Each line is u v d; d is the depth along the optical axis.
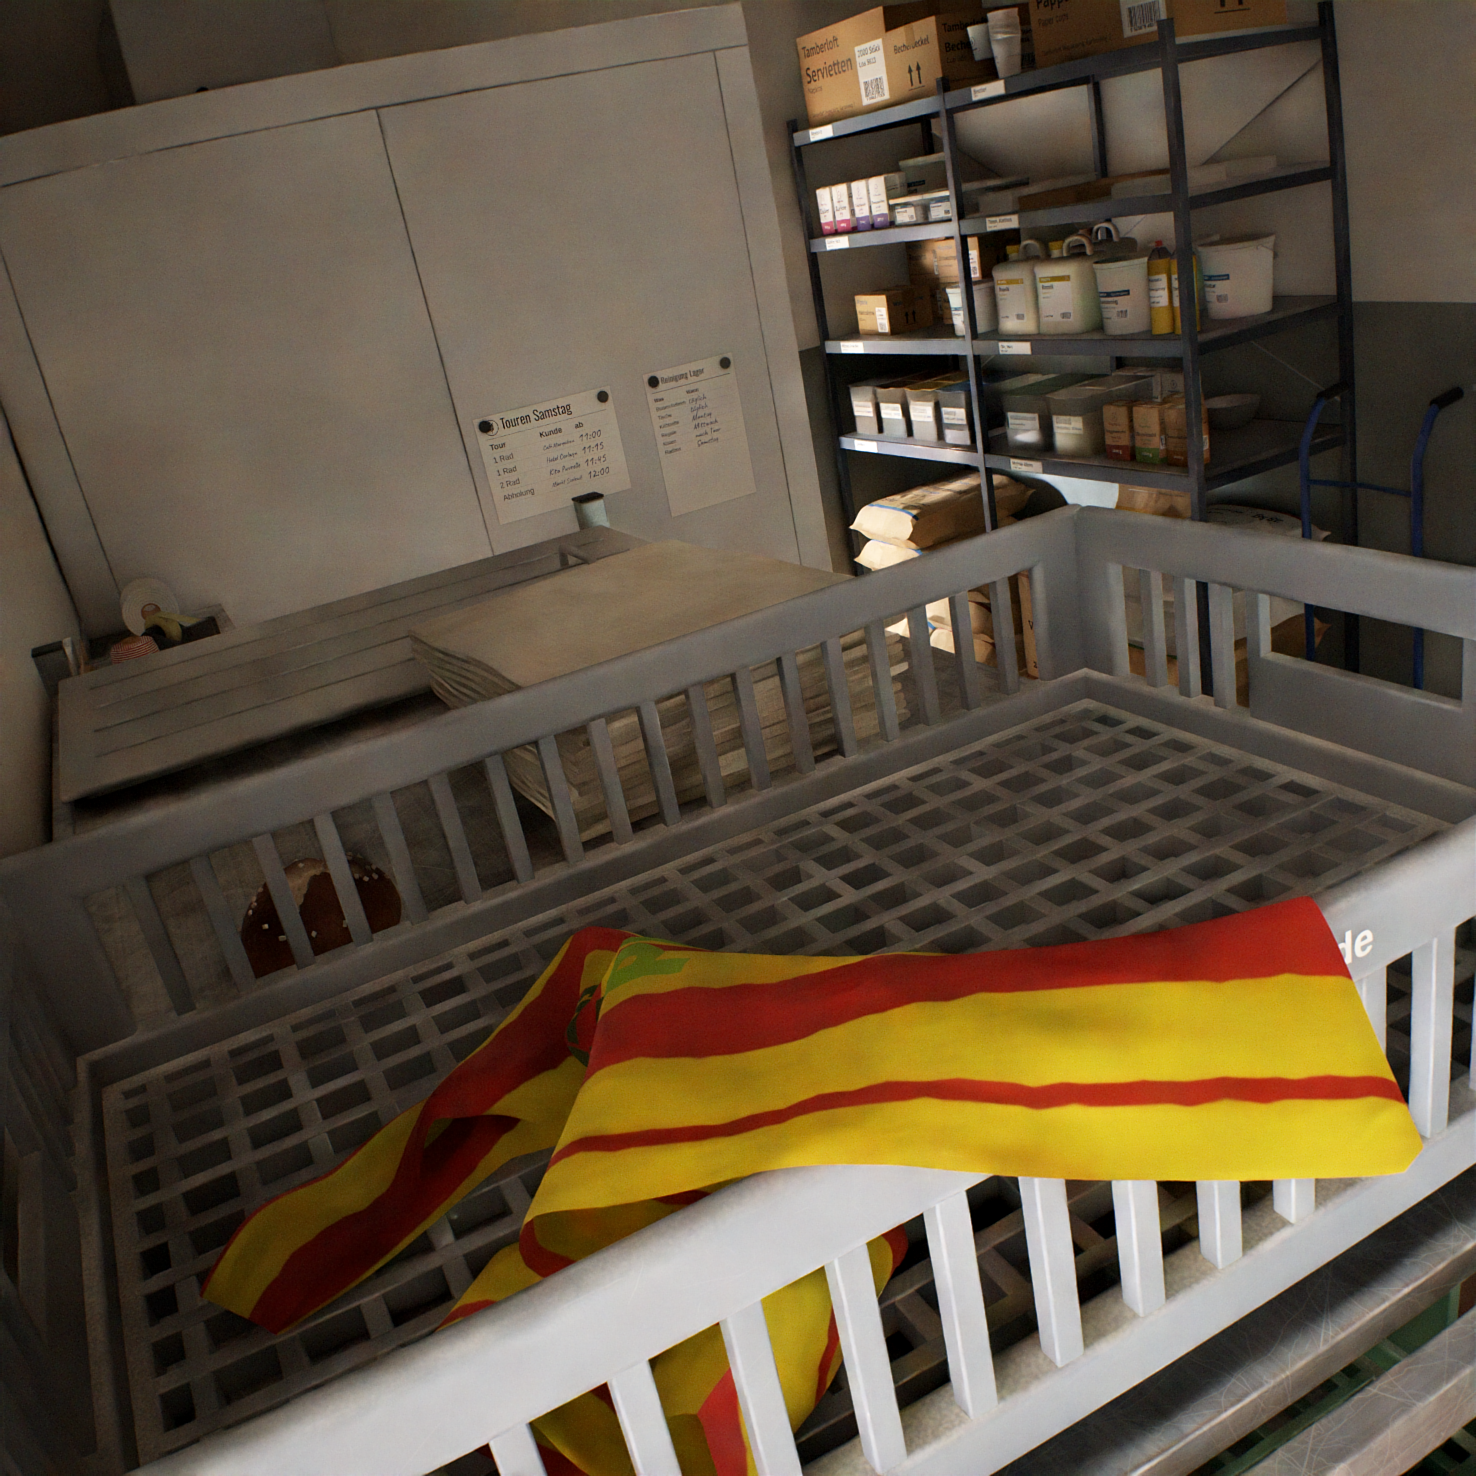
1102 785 0.712
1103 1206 0.434
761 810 0.718
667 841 0.698
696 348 2.805
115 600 2.453
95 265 2.293
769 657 0.701
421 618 1.301
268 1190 0.512
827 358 5.146
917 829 0.684
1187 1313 0.366
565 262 2.641
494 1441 0.277
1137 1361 0.362
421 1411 0.265
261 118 2.343
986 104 4.730
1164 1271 0.373
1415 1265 0.396
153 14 3.031
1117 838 0.653
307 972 0.634
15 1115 0.466
